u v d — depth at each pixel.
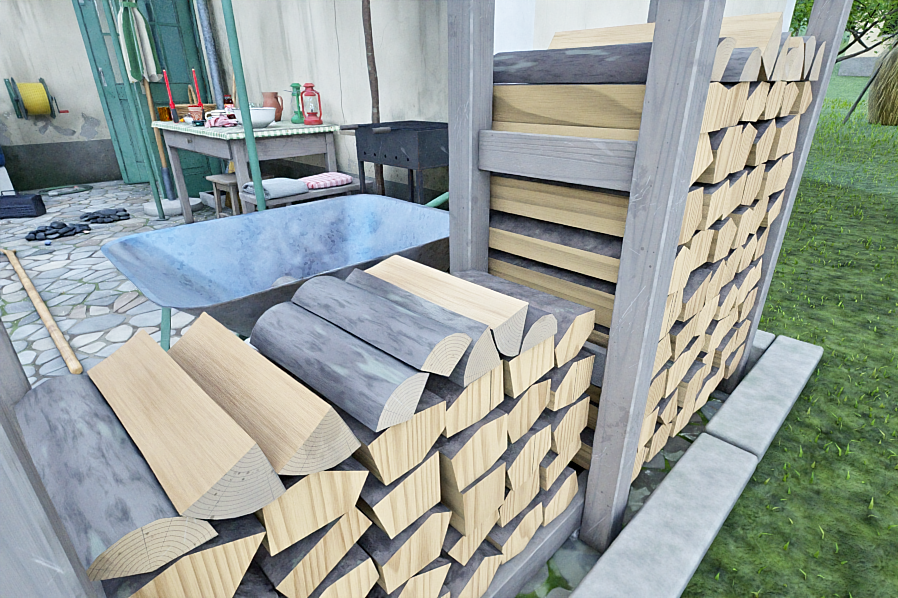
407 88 2.542
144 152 3.634
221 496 0.432
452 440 0.713
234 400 0.557
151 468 0.467
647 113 0.734
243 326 1.016
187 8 4.129
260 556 0.571
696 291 1.008
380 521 0.630
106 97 4.898
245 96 2.195
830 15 1.183
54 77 4.895
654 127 0.733
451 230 1.126
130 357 0.607
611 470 0.996
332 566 0.593
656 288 0.815
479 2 0.912
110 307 2.351
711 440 1.236
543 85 0.925
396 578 0.677
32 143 4.923
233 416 0.542
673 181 0.738
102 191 4.931
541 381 0.840
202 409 0.496
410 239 1.613
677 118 0.706
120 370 0.594
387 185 2.914
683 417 1.273
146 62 3.666
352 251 1.738
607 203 0.905
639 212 0.789
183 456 0.457
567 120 0.931
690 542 0.963
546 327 0.768
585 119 0.903
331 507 0.555
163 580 0.419
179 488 0.429
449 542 0.794
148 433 0.495
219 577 0.460
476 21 0.920
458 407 0.683
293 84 3.047
